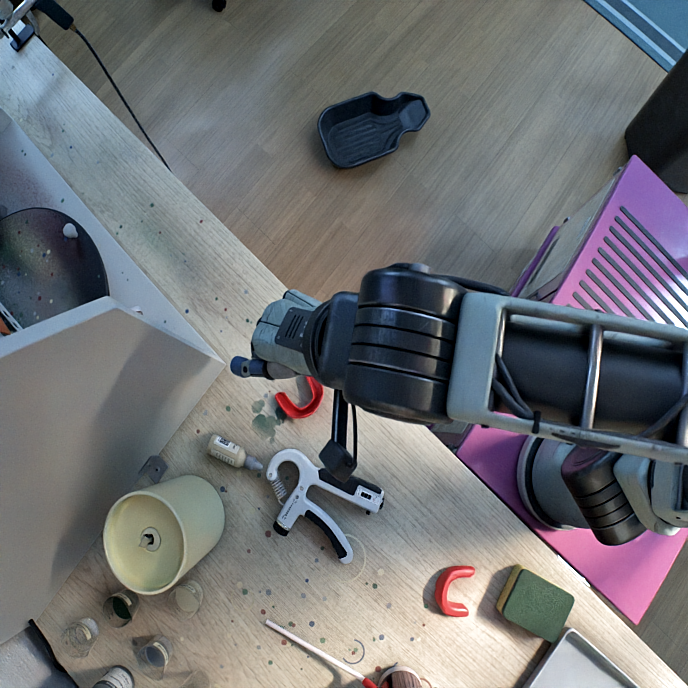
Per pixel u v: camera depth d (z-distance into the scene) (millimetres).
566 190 1618
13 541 397
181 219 710
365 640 613
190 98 1696
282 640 614
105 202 718
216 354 669
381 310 300
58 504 445
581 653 597
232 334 682
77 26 1773
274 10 1754
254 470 652
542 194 1616
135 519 498
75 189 723
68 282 658
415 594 622
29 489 369
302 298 449
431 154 1643
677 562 1405
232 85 1701
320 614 620
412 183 1627
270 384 670
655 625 1374
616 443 248
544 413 280
